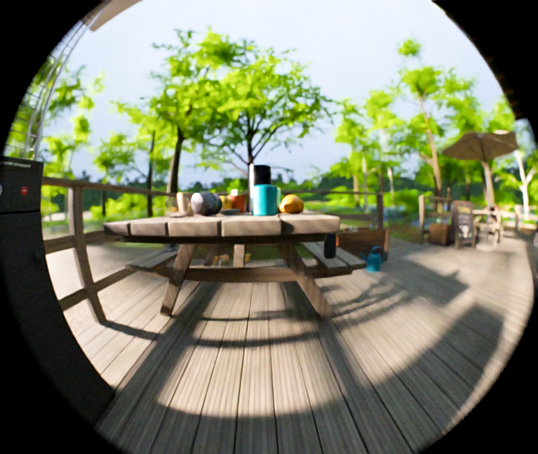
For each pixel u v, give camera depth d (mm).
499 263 658
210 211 540
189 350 648
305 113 5126
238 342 770
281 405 366
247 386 467
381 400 278
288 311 1101
